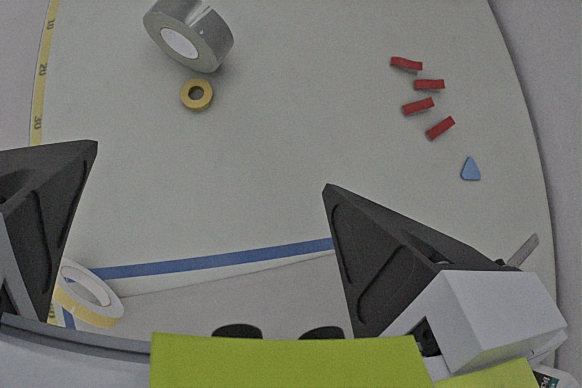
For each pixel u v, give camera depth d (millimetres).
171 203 470
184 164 480
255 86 512
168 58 498
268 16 533
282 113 512
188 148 484
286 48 529
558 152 561
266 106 510
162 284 453
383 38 560
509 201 556
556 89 534
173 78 495
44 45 468
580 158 502
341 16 554
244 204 485
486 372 58
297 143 509
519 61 621
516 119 586
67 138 457
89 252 441
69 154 79
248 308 464
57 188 66
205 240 470
